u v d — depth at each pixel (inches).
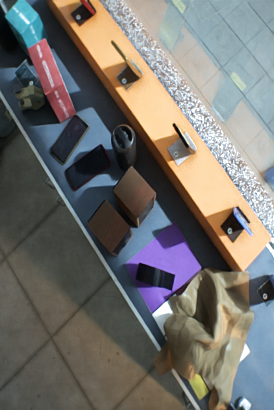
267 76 68.12
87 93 44.24
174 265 40.32
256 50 69.16
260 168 64.88
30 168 65.55
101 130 43.34
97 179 42.26
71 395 58.50
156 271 36.63
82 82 44.52
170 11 70.96
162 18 70.68
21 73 44.89
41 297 61.41
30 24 39.16
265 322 39.12
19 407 58.21
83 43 40.75
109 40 40.73
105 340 60.02
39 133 43.40
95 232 33.58
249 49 69.21
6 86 44.60
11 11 39.46
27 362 59.53
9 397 58.51
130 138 35.76
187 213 41.40
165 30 70.14
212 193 37.38
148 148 42.26
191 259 40.41
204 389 37.93
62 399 58.40
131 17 47.44
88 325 60.49
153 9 71.08
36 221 63.78
